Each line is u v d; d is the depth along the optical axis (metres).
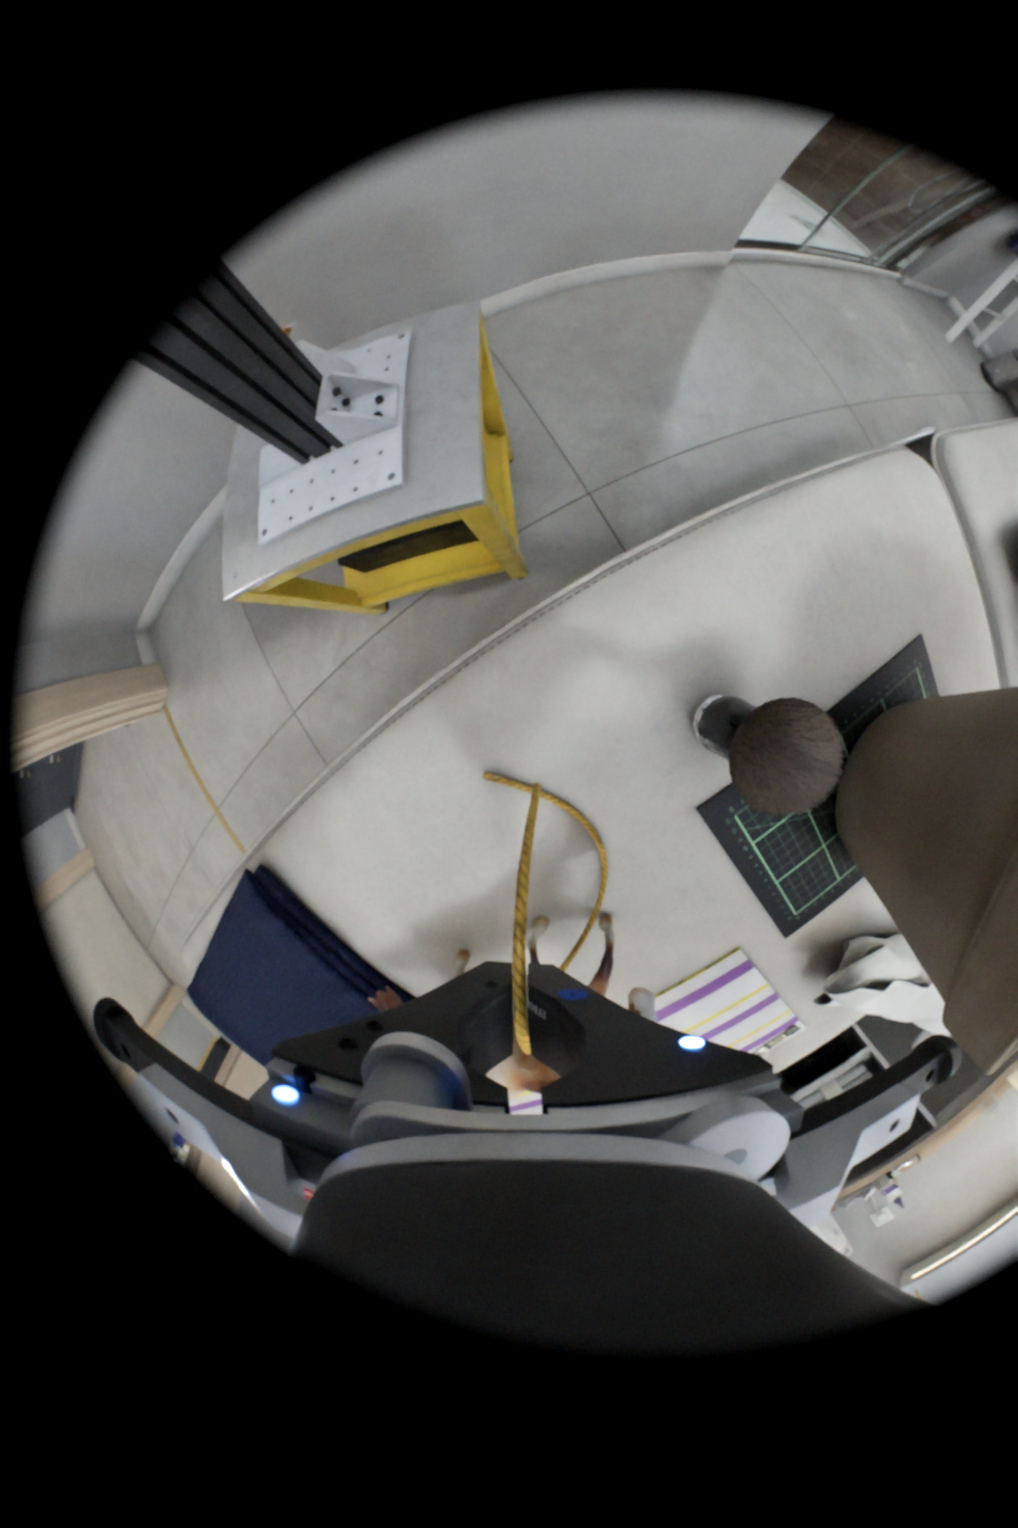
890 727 0.235
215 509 0.430
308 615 0.639
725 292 0.639
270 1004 0.185
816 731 0.147
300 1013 0.195
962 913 0.122
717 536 0.227
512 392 0.633
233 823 0.658
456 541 0.551
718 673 0.237
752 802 0.160
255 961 0.174
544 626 0.218
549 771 0.227
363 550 0.454
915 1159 0.548
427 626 0.726
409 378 0.243
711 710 0.213
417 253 0.222
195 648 0.531
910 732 0.210
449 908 0.228
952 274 0.477
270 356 0.082
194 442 0.217
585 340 0.627
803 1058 1.204
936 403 0.866
